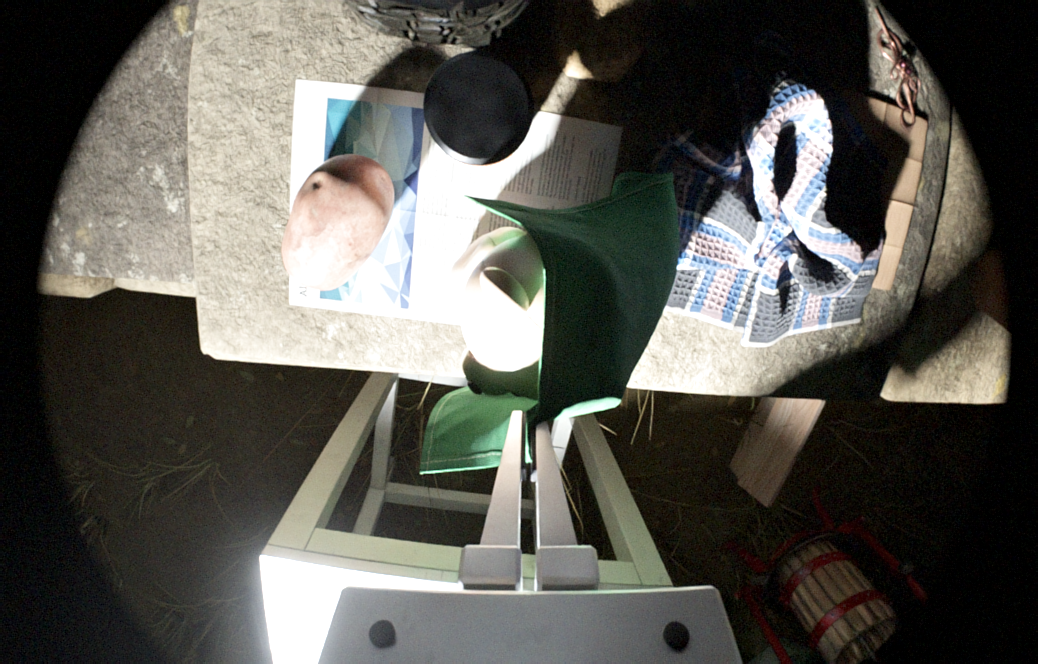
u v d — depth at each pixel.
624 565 0.491
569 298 0.190
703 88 0.316
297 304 0.348
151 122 0.354
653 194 0.306
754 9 0.298
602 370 0.194
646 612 0.096
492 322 0.200
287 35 0.283
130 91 0.341
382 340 0.364
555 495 0.139
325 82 0.296
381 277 0.346
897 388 0.431
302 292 0.345
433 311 0.358
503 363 0.207
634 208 0.302
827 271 0.337
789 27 0.303
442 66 0.232
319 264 0.287
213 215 0.320
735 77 0.308
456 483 1.269
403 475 1.245
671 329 0.380
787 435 1.120
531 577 0.451
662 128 0.324
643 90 0.314
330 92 0.298
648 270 0.257
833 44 0.308
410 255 0.342
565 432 1.000
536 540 0.988
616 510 0.585
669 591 0.100
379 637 0.090
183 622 1.415
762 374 0.402
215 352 0.357
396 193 0.326
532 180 0.330
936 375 0.423
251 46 0.282
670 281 0.276
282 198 0.320
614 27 0.260
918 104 0.326
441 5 0.214
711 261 0.344
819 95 0.259
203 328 0.348
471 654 0.088
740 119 0.316
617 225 0.291
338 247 0.283
